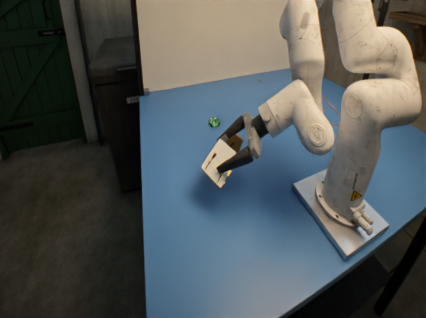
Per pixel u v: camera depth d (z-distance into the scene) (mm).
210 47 1150
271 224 502
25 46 1718
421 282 1063
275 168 655
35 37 1703
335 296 882
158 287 397
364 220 446
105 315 1008
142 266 1203
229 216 522
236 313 362
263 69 1330
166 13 1011
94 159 1944
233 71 1254
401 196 549
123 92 1289
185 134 806
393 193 559
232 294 386
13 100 1793
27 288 1084
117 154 1454
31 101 1866
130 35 1946
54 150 2039
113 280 1139
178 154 714
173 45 1074
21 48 1712
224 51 1189
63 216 1457
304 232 482
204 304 374
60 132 2046
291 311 367
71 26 1759
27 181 1708
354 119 420
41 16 1692
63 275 1149
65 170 1823
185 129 833
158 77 1100
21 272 1147
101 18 1819
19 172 1788
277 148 734
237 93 1093
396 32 422
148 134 807
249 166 665
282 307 366
